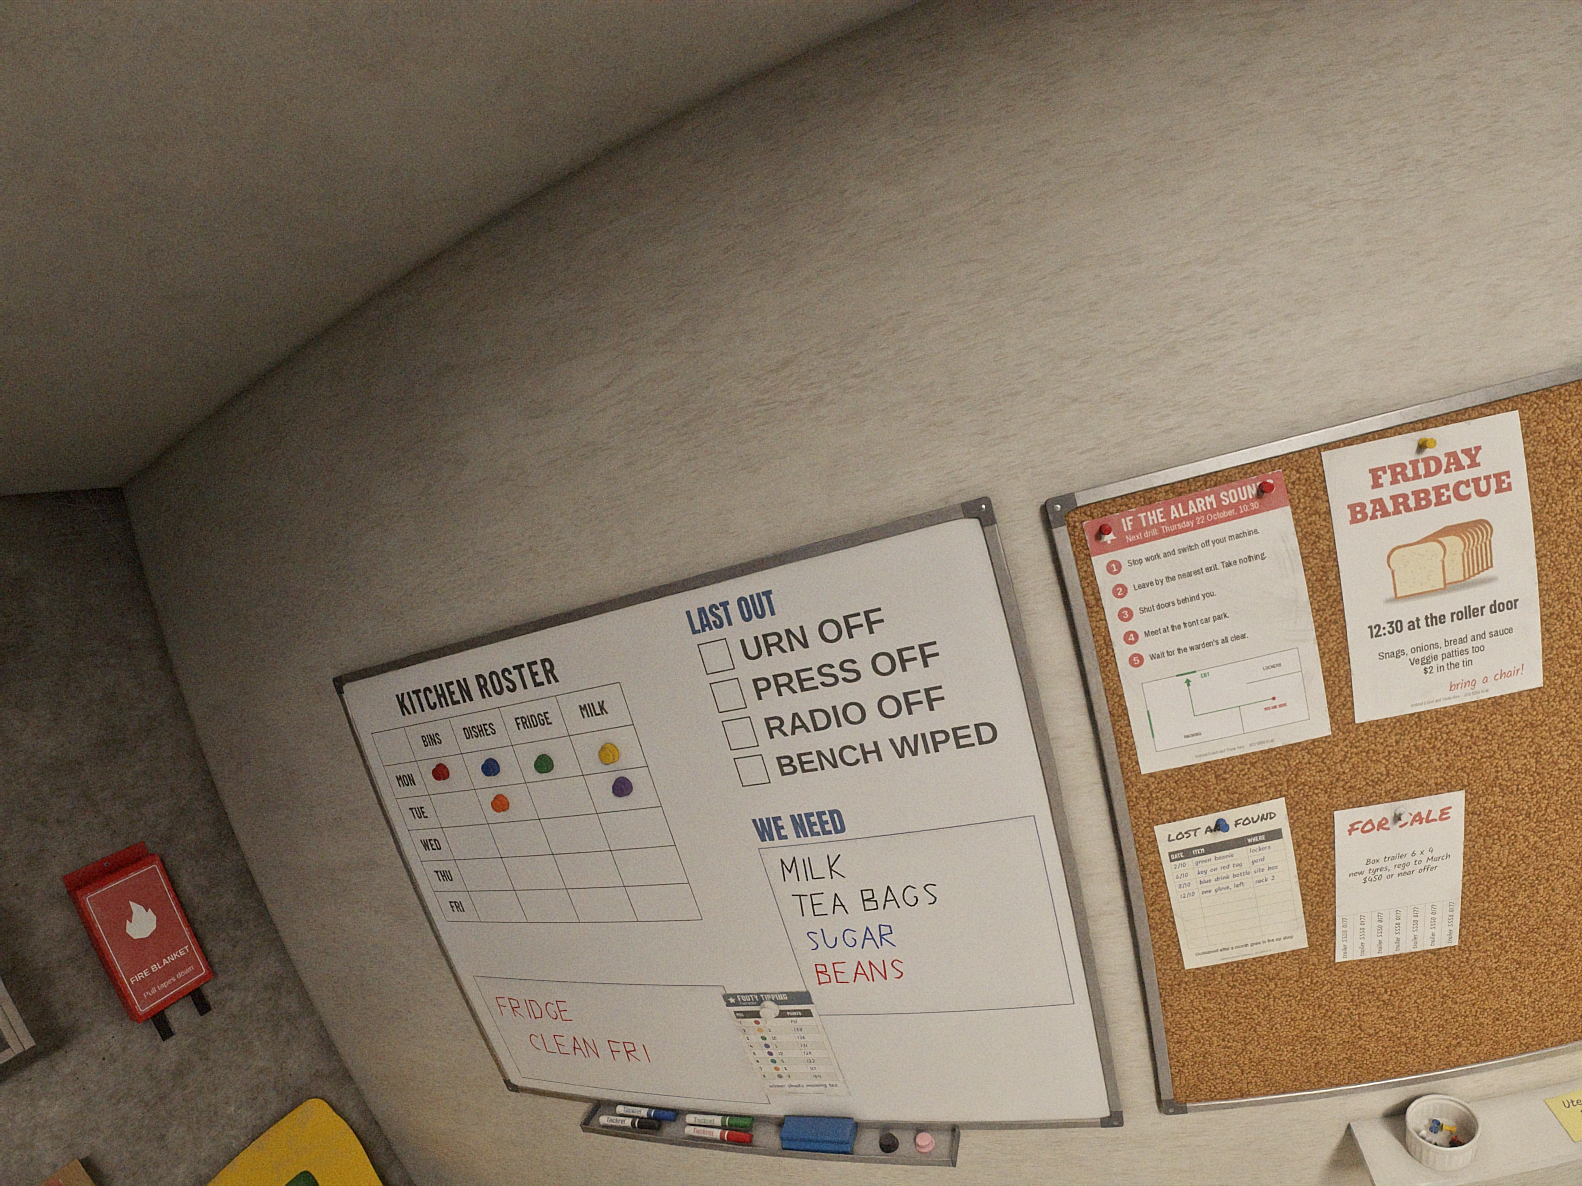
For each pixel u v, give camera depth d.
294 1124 1.258
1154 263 0.651
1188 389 0.664
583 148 0.784
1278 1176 0.774
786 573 0.825
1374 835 0.661
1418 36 0.521
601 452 0.887
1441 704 0.619
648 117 0.761
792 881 0.903
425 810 1.111
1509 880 0.618
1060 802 0.768
